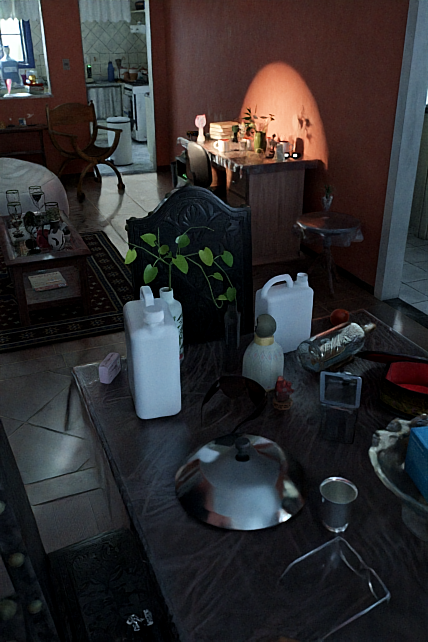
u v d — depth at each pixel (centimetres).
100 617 131.6
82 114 667.6
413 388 156.7
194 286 204.4
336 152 417.5
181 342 169.9
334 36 396.1
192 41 625.9
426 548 111.3
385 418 148.5
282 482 119.9
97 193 661.6
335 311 190.9
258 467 121.0
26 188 503.3
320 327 193.9
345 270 431.7
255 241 450.7
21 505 103.1
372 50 363.1
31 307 361.4
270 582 104.6
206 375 167.3
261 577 105.6
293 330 175.7
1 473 90.1
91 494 233.4
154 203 622.6
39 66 949.3
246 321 217.4
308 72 432.6
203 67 610.7
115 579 140.6
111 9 672.1
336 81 402.9
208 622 97.5
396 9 337.7
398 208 371.8
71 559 146.5
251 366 155.3
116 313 380.8
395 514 119.2
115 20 683.3
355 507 121.0
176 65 682.6
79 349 339.3
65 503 229.0
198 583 104.5
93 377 166.5
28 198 494.9
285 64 460.3
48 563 146.4
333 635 95.4
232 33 535.7
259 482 118.2
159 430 144.4
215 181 519.5
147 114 792.2
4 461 97.9
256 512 115.5
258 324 153.4
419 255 477.7
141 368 140.2
